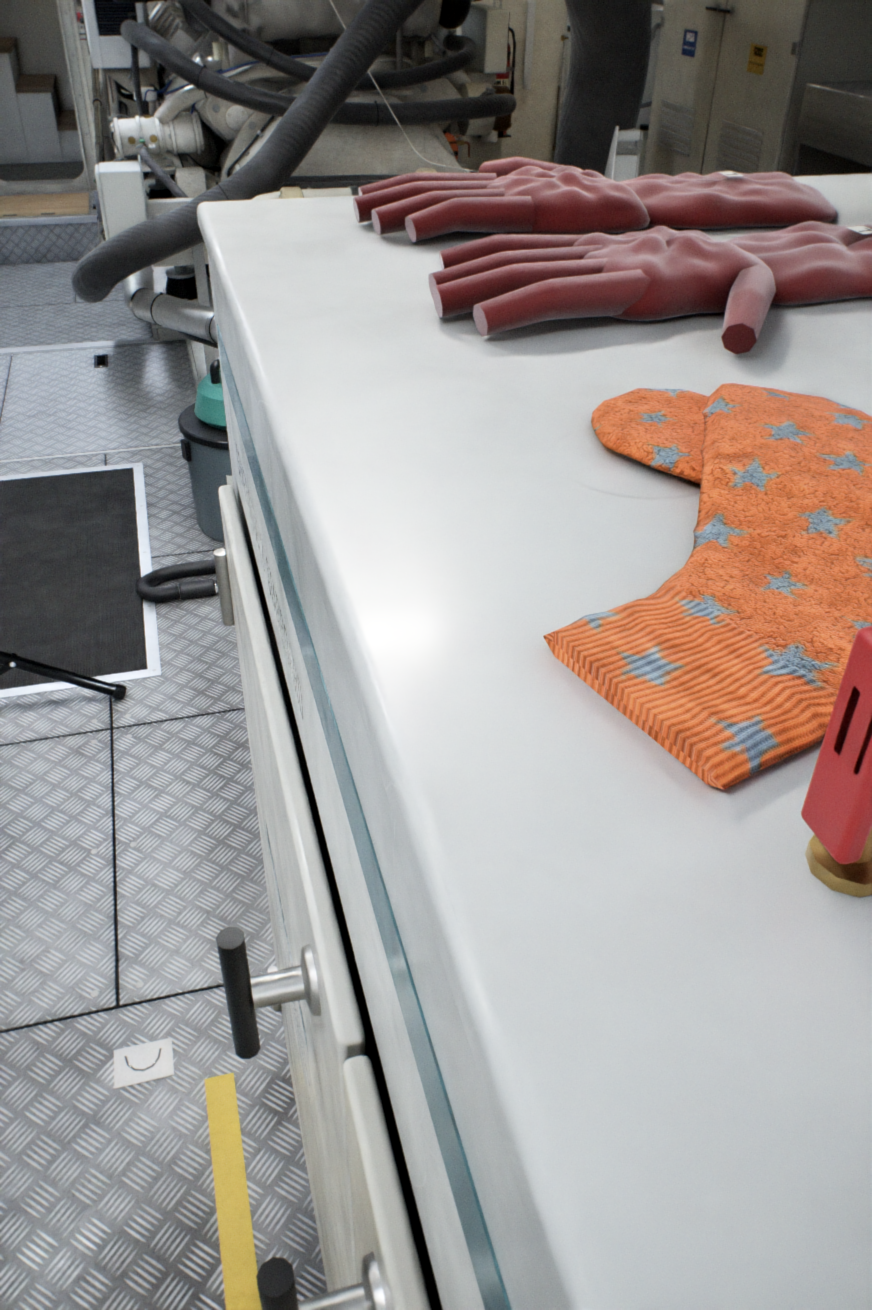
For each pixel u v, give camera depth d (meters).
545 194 0.649
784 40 3.944
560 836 0.229
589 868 0.222
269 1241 1.251
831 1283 0.155
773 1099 0.179
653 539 0.340
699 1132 0.174
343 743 0.366
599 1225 0.161
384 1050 0.378
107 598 2.405
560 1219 0.163
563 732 0.259
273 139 3.011
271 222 0.675
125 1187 1.301
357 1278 0.503
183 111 3.768
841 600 0.295
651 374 0.462
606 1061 0.185
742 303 0.479
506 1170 0.205
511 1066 0.184
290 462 0.386
